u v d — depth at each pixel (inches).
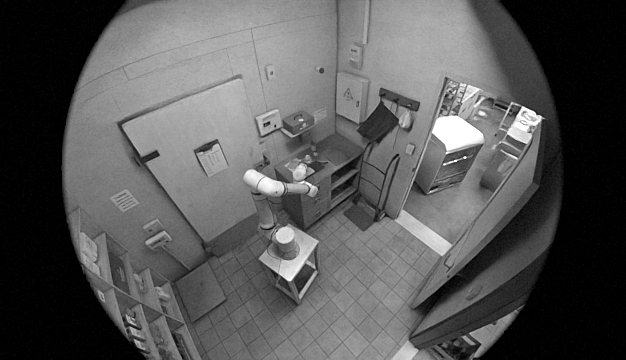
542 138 41.54
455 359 68.94
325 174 100.40
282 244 69.46
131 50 49.16
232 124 77.09
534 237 35.28
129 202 68.55
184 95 64.32
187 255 98.86
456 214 121.08
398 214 118.70
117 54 47.25
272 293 96.55
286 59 81.20
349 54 87.75
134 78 53.01
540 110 47.75
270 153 100.86
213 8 56.83
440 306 74.43
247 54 70.70
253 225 114.68
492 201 65.39
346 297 93.90
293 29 76.32
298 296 85.92
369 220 121.77
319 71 90.18
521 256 36.12
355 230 118.04
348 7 79.03
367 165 116.92
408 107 80.61
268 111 88.27
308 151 113.20
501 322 77.50
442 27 58.37
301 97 95.71
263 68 77.16
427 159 123.11
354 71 93.18
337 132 123.52
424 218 120.83
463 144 109.78
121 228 70.60
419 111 78.60
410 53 70.34
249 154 88.98
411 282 96.44
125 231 72.20
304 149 115.21
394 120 86.81
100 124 52.27
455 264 58.48
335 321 87.03
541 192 47.91
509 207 39.36
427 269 100.11
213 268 105.76
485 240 45.98
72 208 53.25
